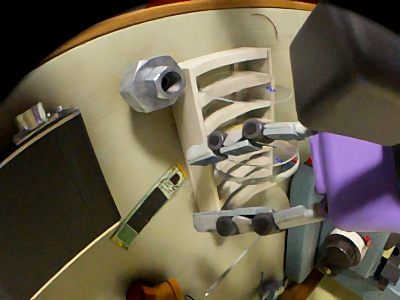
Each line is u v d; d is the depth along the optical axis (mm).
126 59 108
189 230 261
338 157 100
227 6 115
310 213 133
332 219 113
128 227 199
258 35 156
